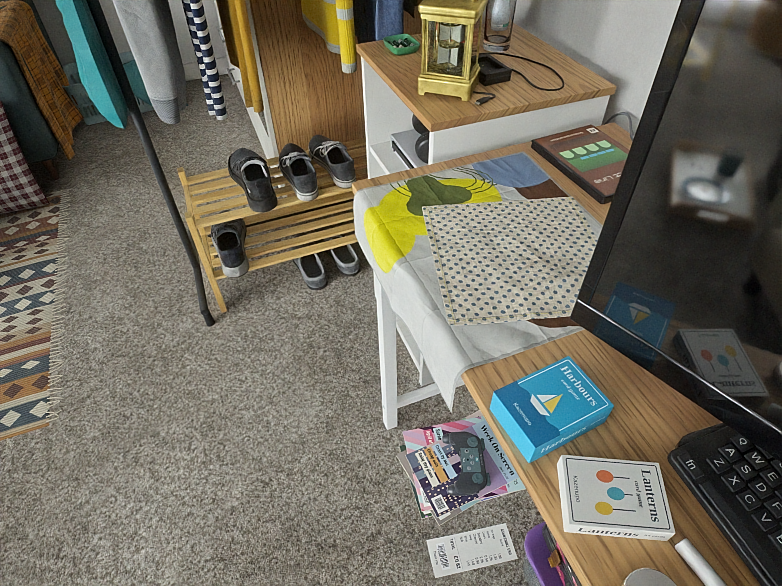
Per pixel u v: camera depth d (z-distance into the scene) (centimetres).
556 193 79.8
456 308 63.3
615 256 45.9
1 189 191.3
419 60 102.3
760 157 32.7
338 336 155.4
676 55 33.4
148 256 182.6
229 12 103.5
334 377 145.1
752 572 40.2
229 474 125.6
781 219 33.5
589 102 94.0
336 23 120.2
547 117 92.7
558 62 100.7
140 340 155.7
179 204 204.1
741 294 38.4
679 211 39.0
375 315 161.0
